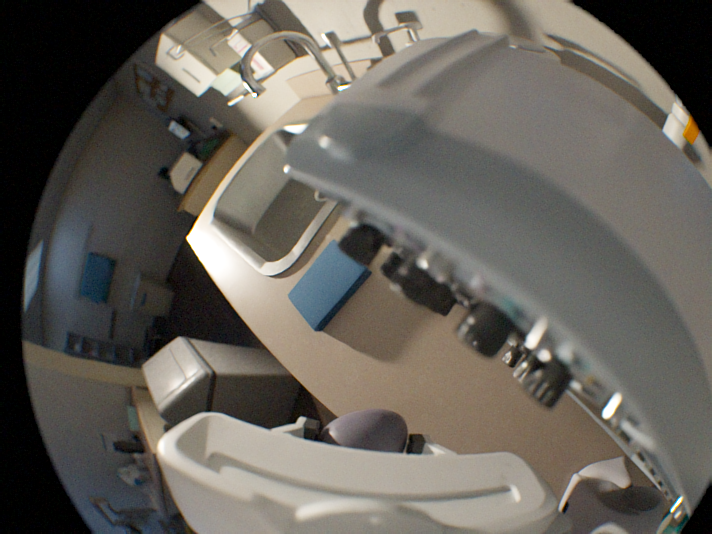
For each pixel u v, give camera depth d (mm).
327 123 55
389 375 245
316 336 280
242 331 1509
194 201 1002
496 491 86
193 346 787
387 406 239
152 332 2169
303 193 538
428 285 90
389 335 253
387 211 52
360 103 51
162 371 615
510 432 196
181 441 63
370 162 55
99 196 615
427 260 66
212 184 1045
